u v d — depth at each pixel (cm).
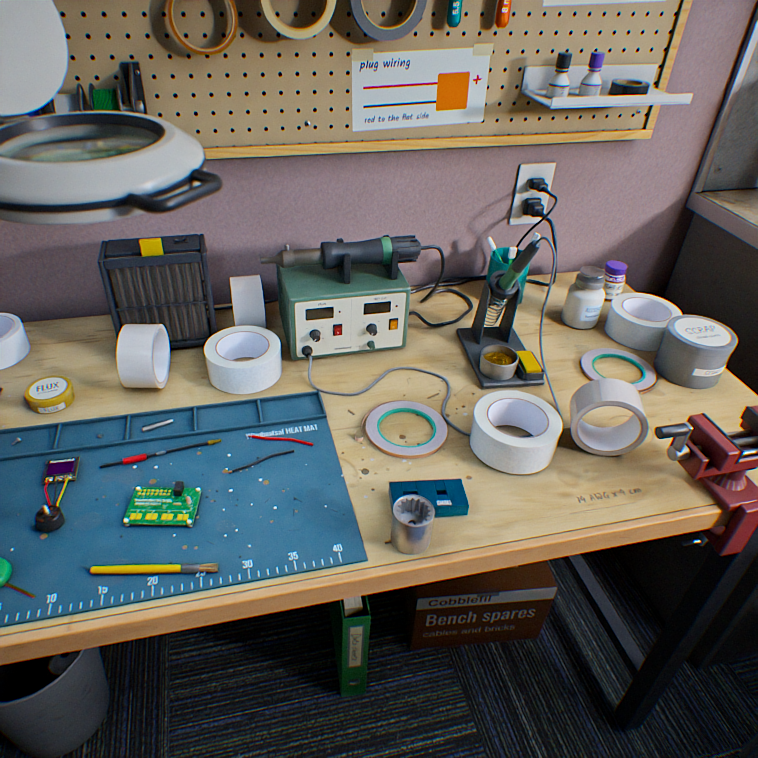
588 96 95.9
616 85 96.7
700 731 126.1
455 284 118.8
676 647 105.7
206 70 87.6
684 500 76.6
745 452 73.0
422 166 106.0
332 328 95.0
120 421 84.9
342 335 96.2
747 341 113.1
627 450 81.1
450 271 120.1
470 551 69.6
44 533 69.5
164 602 63.4
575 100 91.9
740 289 113.2
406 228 112.4
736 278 113.8
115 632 62.1
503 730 125.2
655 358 99.0
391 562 68.1
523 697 130.6
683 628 103.3
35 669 128.4
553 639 141.4
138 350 85.2
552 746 123.1
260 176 100.7
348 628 114.1
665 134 113.2
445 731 124.8
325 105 94.1
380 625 142.9
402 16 89.3
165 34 83.9
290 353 97.1
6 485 75.1
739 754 120.5
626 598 150.4
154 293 92.0
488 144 103.3
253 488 75.8
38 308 105.3
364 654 120.7
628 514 74.5
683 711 129.2
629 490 77.7
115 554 67.6
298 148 96.4
